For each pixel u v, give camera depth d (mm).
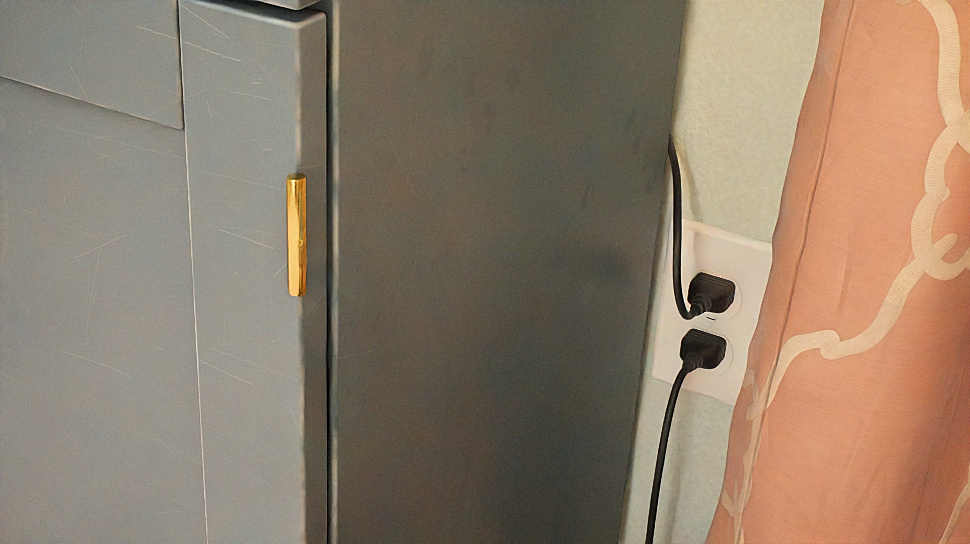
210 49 472
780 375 679
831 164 626
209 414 548
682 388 885
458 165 574
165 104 493
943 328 642
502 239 633
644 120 755
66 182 545
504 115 599
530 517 771
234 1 467
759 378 697
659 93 764
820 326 654
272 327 511
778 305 675
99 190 538
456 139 566
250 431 540
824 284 646
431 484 640
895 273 622
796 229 656
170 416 571
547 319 710
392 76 507
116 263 550
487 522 715
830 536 697
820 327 654
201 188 501
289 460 536
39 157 547
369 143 506
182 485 586
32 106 538
